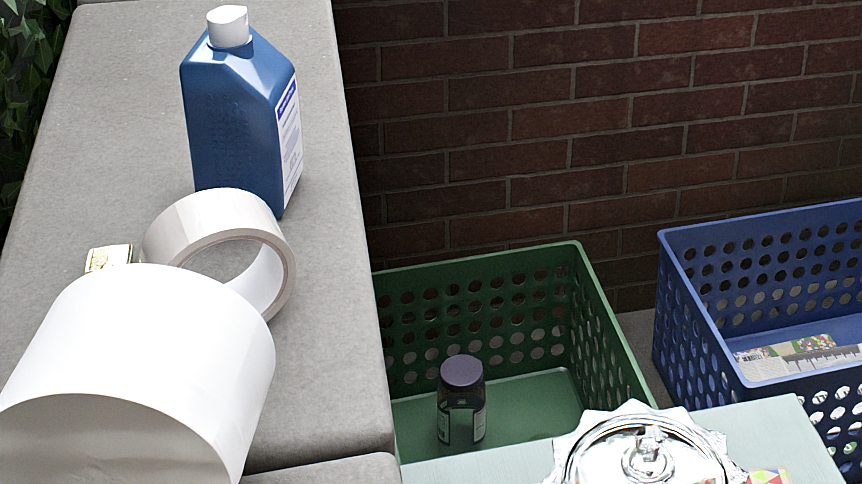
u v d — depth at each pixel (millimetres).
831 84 2101
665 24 1938
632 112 2005
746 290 2121
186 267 816
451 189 1976
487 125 1934
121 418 548
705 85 2022
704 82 2018
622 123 2011
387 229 1978
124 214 867
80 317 589
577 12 1879
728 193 2156
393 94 1855
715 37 1979
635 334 2174
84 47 1096
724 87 2036
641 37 1937
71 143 949
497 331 1990
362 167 1905
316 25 1161
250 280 783
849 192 2243
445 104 1892
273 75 843
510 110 1933
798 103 2100
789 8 1994
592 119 1989
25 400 541
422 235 2005
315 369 732
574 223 2087
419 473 1165
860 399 1771
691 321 1877
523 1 1841
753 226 2053
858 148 2194
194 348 586
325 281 809
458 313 1948
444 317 1939
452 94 1886
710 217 2172
